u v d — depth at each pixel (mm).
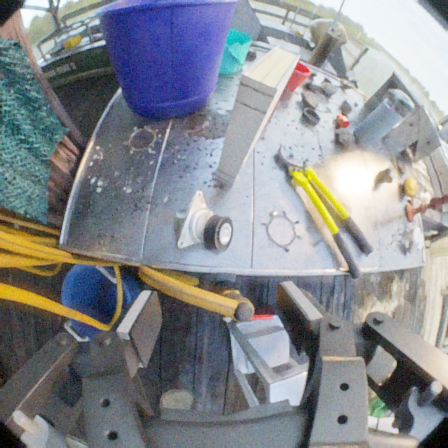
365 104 583
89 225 302
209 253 325
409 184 429
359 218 398
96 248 295
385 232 407
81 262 320
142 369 952
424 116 302
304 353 60
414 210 422
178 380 970
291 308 74
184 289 213
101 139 348
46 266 998
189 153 367
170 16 137
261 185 372
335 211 387
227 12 165
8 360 564
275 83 146
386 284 1392
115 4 133
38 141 190
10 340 675
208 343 1078
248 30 1327
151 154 355
